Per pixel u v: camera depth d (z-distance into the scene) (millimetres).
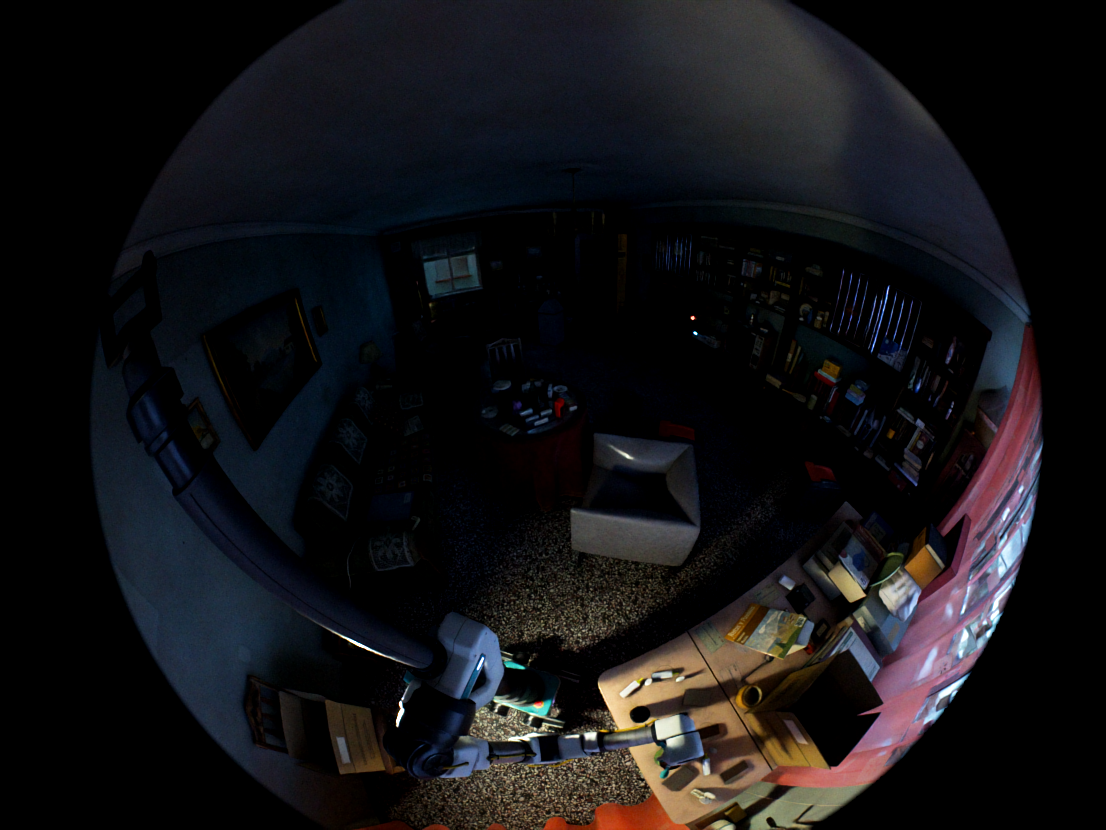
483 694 425
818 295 1945
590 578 1798
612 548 1552
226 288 734
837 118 255
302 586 161
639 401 3064
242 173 292
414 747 210
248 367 1014
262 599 710
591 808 499
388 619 1460
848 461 1700
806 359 2318
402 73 300
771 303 2424
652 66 388
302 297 1667
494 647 469
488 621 1541
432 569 1520
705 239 2876
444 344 4060
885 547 833
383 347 3944
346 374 2532
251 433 999
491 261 5140
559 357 4781
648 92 570
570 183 2505
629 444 1875
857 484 1611
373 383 3021
